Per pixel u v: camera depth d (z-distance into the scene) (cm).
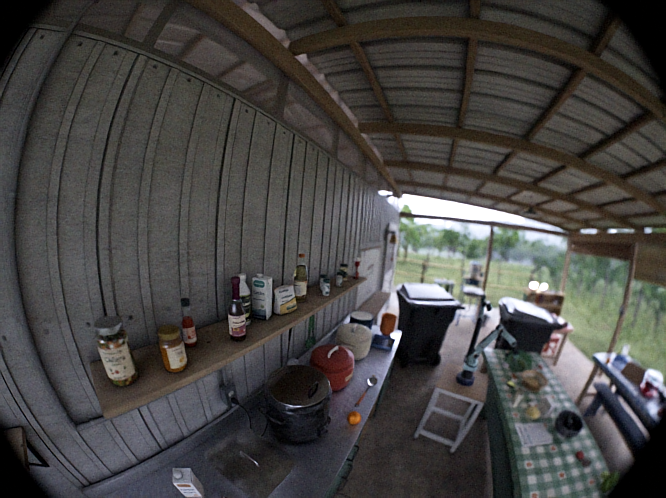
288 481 53.0
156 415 48.4
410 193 487.1
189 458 51.2
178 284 62.6
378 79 118.9
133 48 27.5
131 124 38.6
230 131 72.1
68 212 27.3
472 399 115.0
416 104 139.1
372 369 143.0
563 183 152.1
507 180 209.9
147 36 29.5
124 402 25.8
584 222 208.7
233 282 65.2
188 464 47.8
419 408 185.1
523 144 117.8
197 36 108.5
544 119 80.1
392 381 238.6
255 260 97.4
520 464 44.2
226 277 82.6
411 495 81.9
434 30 52.2
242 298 76.7
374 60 99.3
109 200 38.0
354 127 173.5
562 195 168.4
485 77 79.8
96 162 32.2
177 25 83.8
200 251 70.2
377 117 178.3
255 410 93.3
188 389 63.9
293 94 112.0
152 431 44.2
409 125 165.0
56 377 18.8
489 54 61.1
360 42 87.4
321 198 147.2
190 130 57.5
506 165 187.4
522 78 65.4
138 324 48.5
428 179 357.8
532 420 71.4
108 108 30.2
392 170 357.2
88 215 33.0
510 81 71.7
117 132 35.1
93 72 20.7
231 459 52.5
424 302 256.2
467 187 333.9
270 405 75.1
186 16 38.9
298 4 59.2
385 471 109.8
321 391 82.5
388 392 217.3
